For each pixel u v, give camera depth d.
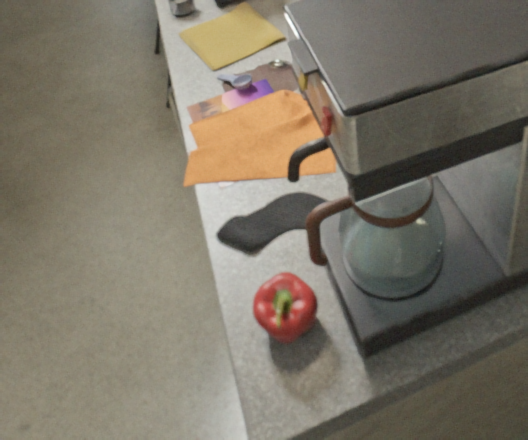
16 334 1.715
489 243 0.803
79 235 1.997
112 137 2.391
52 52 2.914
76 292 1.820
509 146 0.682
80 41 2.986
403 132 0.561
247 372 0.741
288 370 0.741
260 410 0.704
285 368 0.744
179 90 1.217
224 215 0.946
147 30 3.047
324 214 0.715
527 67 0.587
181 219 2.036
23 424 1.514
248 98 1.185
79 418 1.521
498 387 0.843
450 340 0.765
